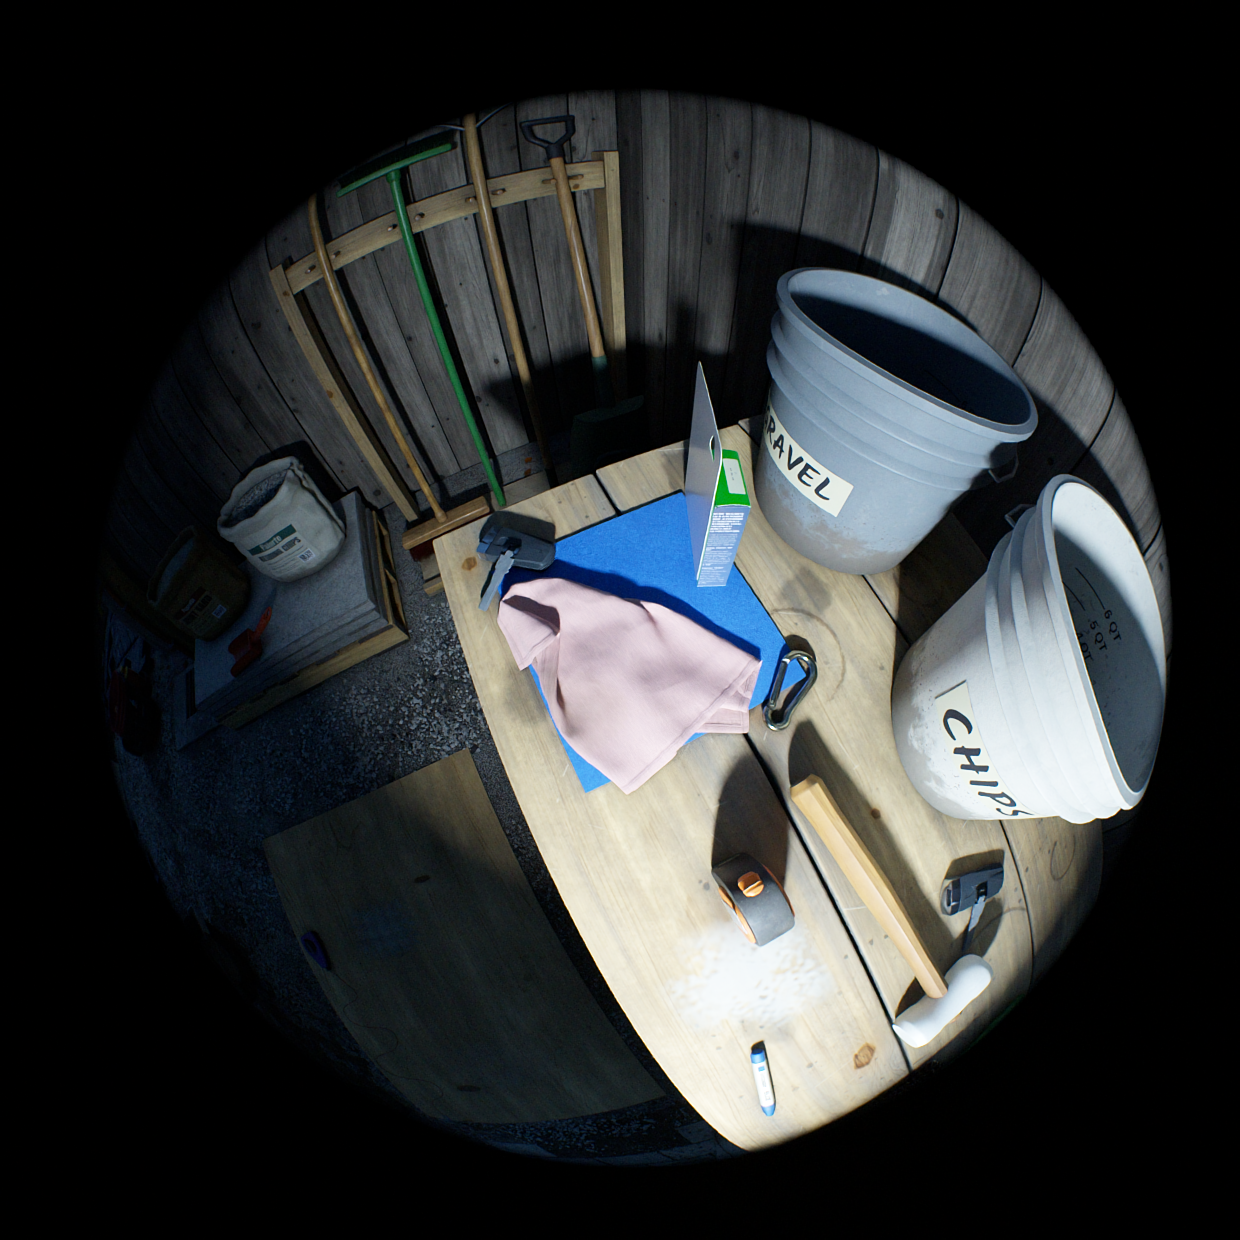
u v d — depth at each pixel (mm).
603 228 832
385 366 1004
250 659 972
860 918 297
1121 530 185
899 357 367
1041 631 171
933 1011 207
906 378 381
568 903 315
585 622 404
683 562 437
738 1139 181
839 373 246
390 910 946
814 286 310
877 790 344
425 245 754
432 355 1057
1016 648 194
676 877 323
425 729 1168
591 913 311
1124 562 195
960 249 260
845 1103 189
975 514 488
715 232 645
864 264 424
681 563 437
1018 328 268
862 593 424
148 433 538
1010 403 260
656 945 299
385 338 927
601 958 295
